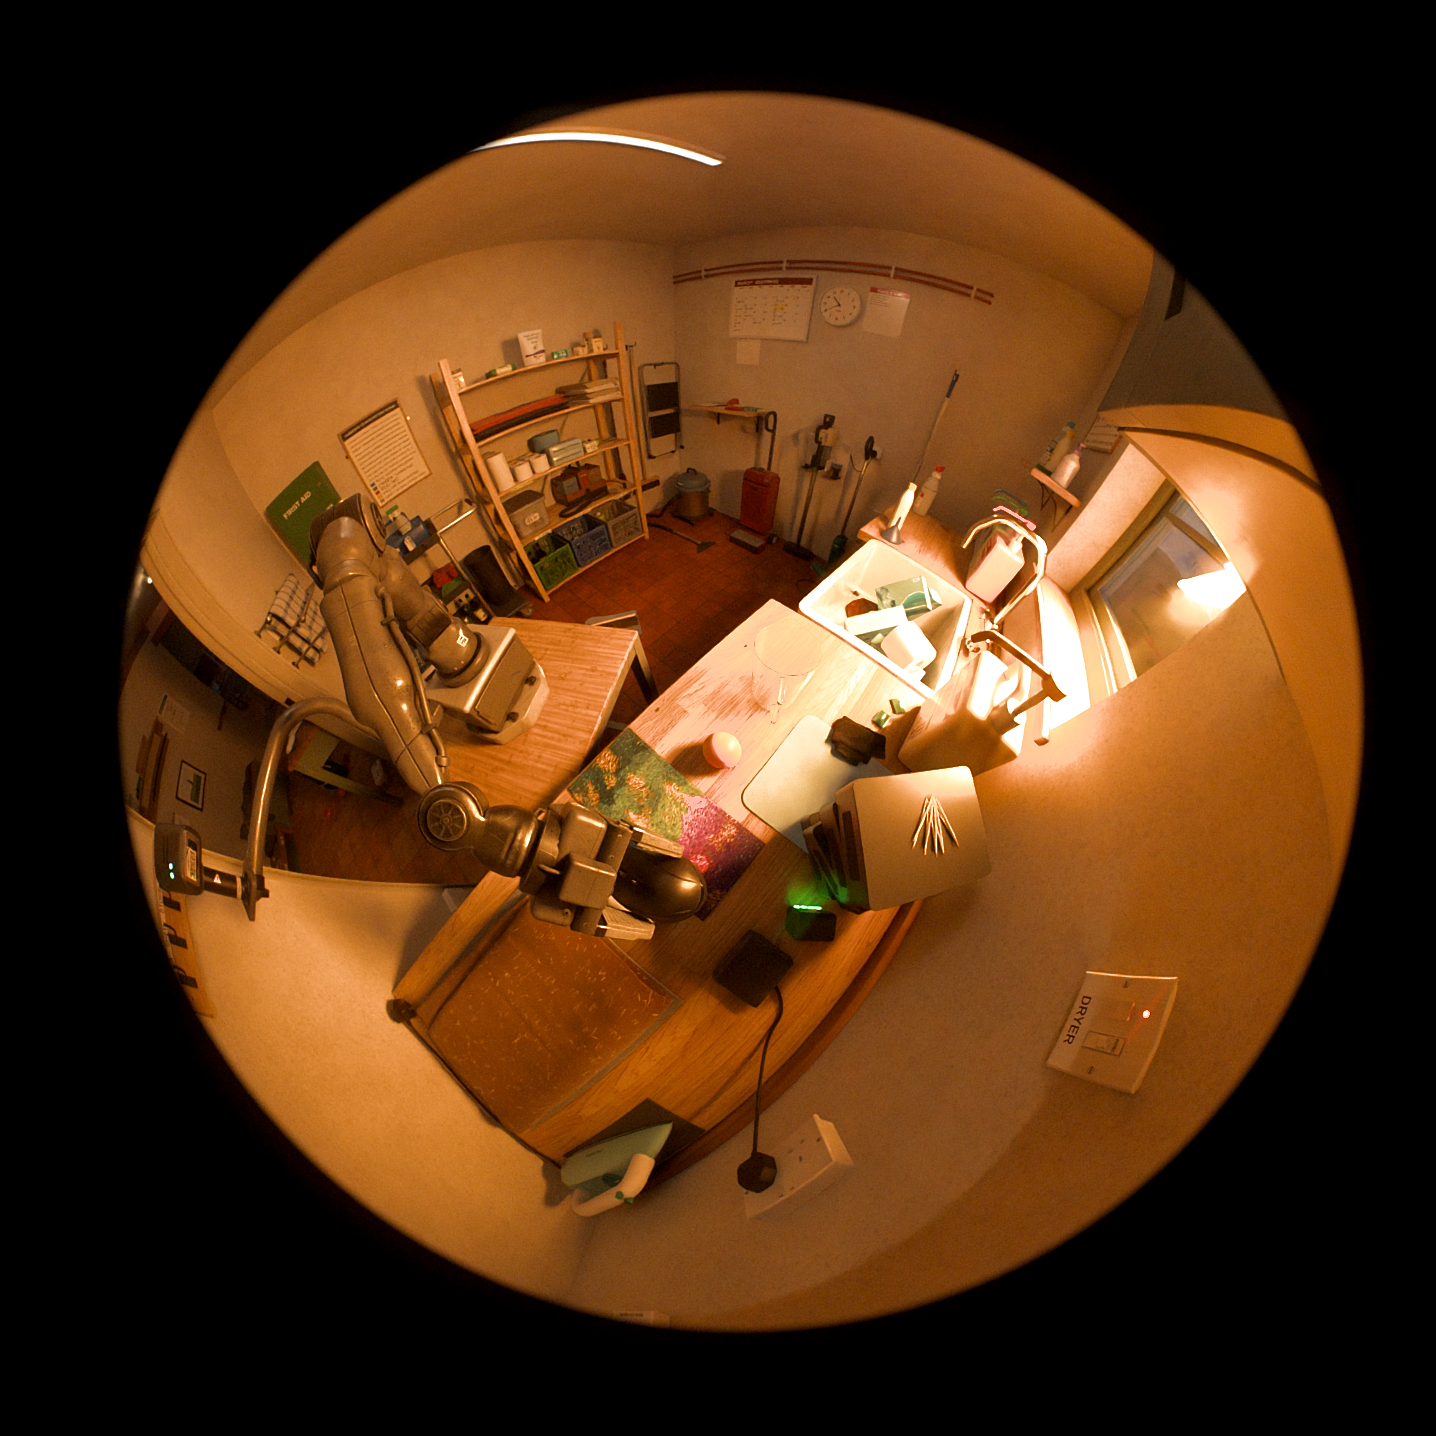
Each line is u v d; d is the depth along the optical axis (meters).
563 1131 0.162
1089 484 0.410
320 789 0.998
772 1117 0.205
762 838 0.476
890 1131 0.102
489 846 0.152
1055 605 0.563
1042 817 0.282
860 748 0.547
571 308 0.689
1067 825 0.231
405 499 0.873
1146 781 0.142
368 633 0.112
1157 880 0.084
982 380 0.701
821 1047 0.288
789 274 0.633
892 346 0.820
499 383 0.830
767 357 1.223
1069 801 0.248
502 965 0.296
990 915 0.261
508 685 0.531
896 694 0.632
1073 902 0.163
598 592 1.995
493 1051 0.215
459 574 1.356
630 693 1.621
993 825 0.375
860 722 0.592
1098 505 0.388
